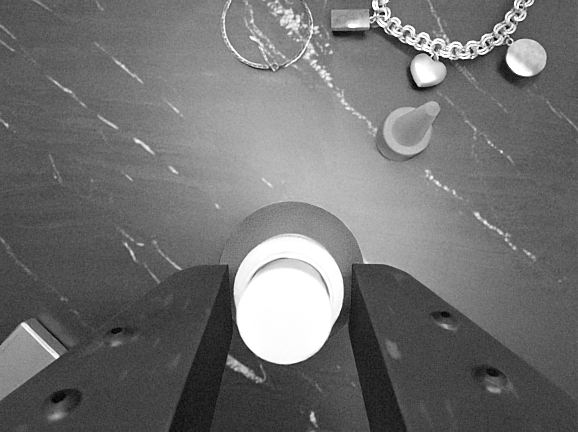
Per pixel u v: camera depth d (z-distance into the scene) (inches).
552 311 8.93
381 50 9.25
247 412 8.85
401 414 2.33
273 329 2.48
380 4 8.89
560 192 9.07
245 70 9.24
